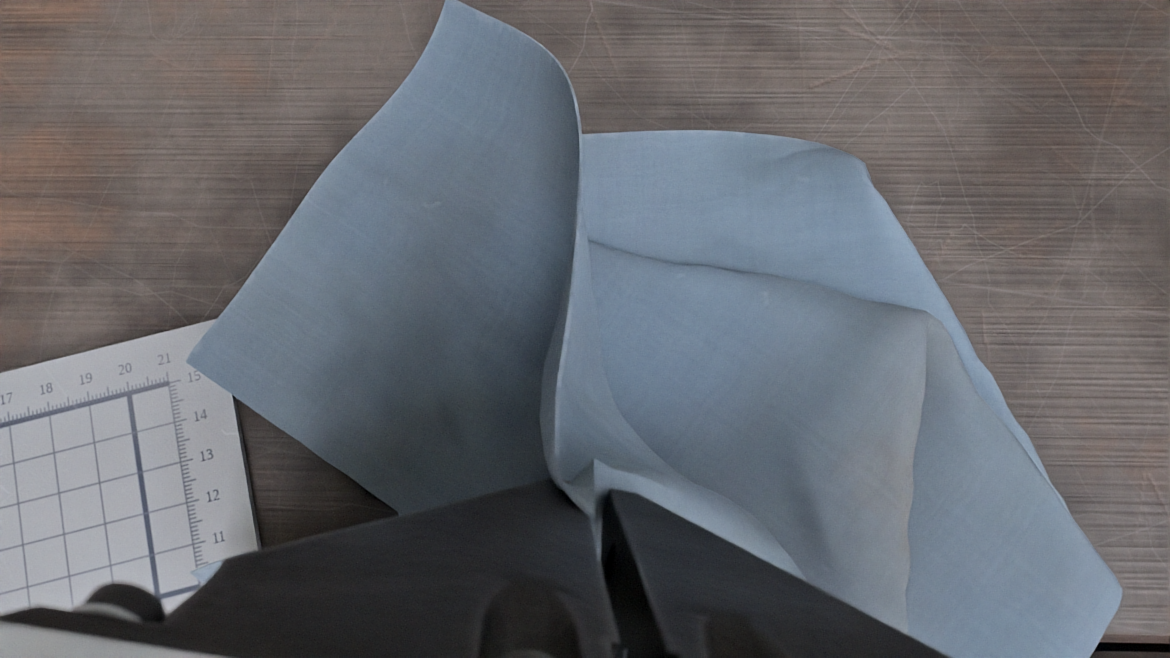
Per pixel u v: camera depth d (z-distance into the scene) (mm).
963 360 214
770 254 222
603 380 201
